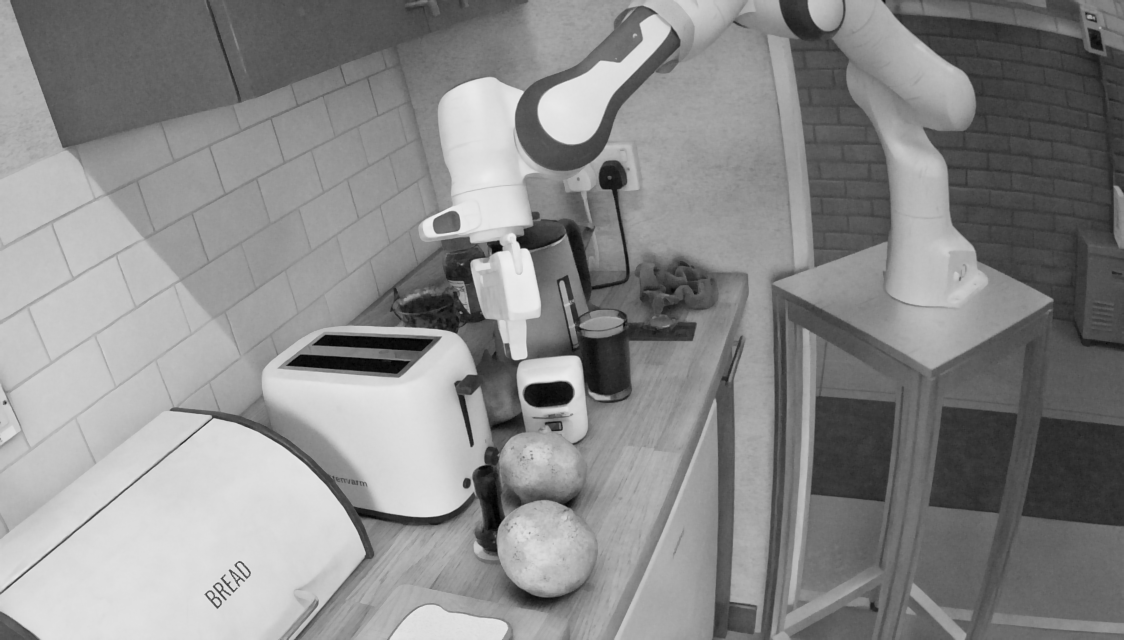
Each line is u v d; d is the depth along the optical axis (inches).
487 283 37.95
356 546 37.94
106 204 41.70
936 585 60.93
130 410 44.13
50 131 38.96
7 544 34.82
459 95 34.36
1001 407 75.98
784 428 51.04
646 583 35.04
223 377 49.22
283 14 32.17
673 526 38.17
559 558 30.72
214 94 32.29
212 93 32.32
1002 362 82.72
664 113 50.57
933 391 34.42
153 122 35.09
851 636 61.53
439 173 64.69
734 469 60.28
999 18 69.11
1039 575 53.93
